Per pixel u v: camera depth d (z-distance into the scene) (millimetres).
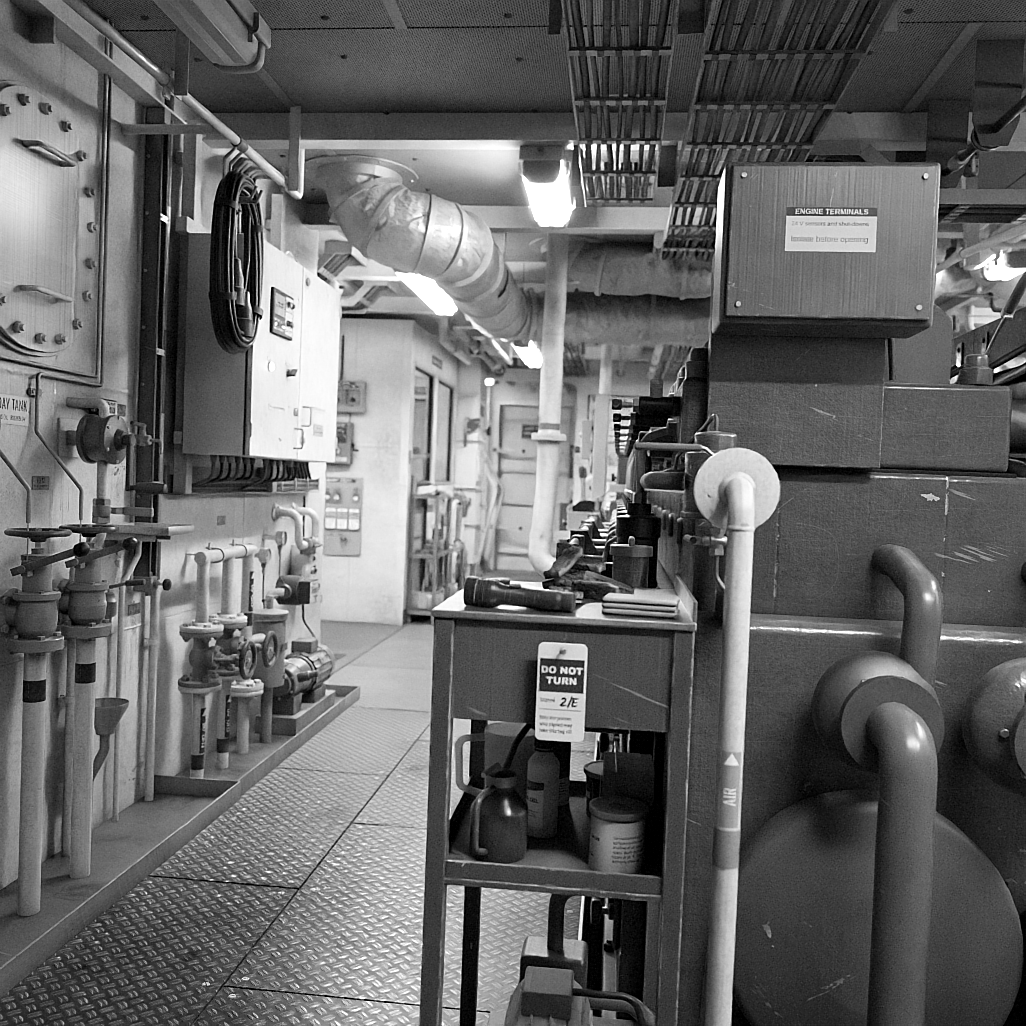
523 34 2700
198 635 3193
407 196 3887
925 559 1860
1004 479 1845
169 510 3235
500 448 11505
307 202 4453
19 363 2397
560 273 4717
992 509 1845
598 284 4961
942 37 2621
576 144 3251
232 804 3091
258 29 2283
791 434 1842
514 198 4262
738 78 2932
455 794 3293
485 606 1465
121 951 2137
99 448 2557
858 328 1718
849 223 1675
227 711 3465
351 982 2044
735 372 1851
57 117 2462
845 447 1832
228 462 3332
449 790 1455
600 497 5189
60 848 2670
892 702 1535
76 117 2598
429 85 3075
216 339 2868
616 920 1975
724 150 3557
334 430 4043
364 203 3851
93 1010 1901
